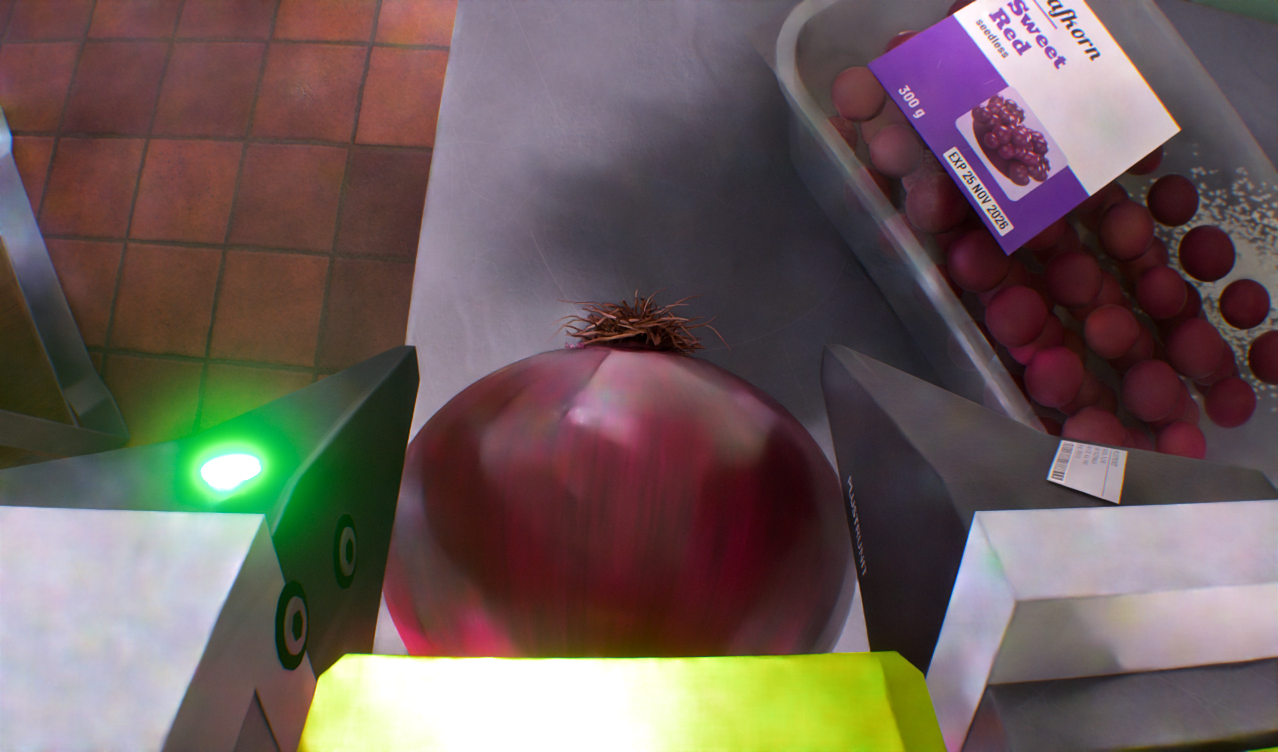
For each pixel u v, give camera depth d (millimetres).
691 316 283
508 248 284
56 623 64
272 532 78
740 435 123
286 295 1200
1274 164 300
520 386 129
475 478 119
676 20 297
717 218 288
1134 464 88
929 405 108
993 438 96
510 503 116
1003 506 82
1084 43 234
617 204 287
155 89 1234
